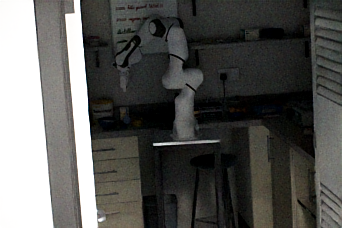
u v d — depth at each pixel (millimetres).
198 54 6238
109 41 6154
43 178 2446
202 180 6390
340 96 3715
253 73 6304
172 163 6344
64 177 2441
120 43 5648
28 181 2443
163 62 6220
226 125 5725
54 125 2414
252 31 6040
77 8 2515
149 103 6256
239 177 6265
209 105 5875
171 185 6370
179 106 5271
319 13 3895
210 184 6401
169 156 6334
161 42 6184
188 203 6406
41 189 2450
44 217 2464
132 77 6212
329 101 3838
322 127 3979
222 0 6195
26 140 2424
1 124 2409
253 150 5813
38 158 2435
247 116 5875
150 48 6182
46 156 2437
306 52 6313
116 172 5735
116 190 5754
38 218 2463
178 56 5230
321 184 4107
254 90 6325
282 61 6314
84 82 2551
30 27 2376
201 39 6223
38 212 2460
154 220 5963
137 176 5755
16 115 2410
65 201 2452
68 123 2430
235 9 6216
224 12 6210
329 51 3819
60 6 2418
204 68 6259
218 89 6295
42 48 2377
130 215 5792
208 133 5348
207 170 6382
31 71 2395
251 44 5985
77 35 2527
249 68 6295
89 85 6188
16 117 2410
